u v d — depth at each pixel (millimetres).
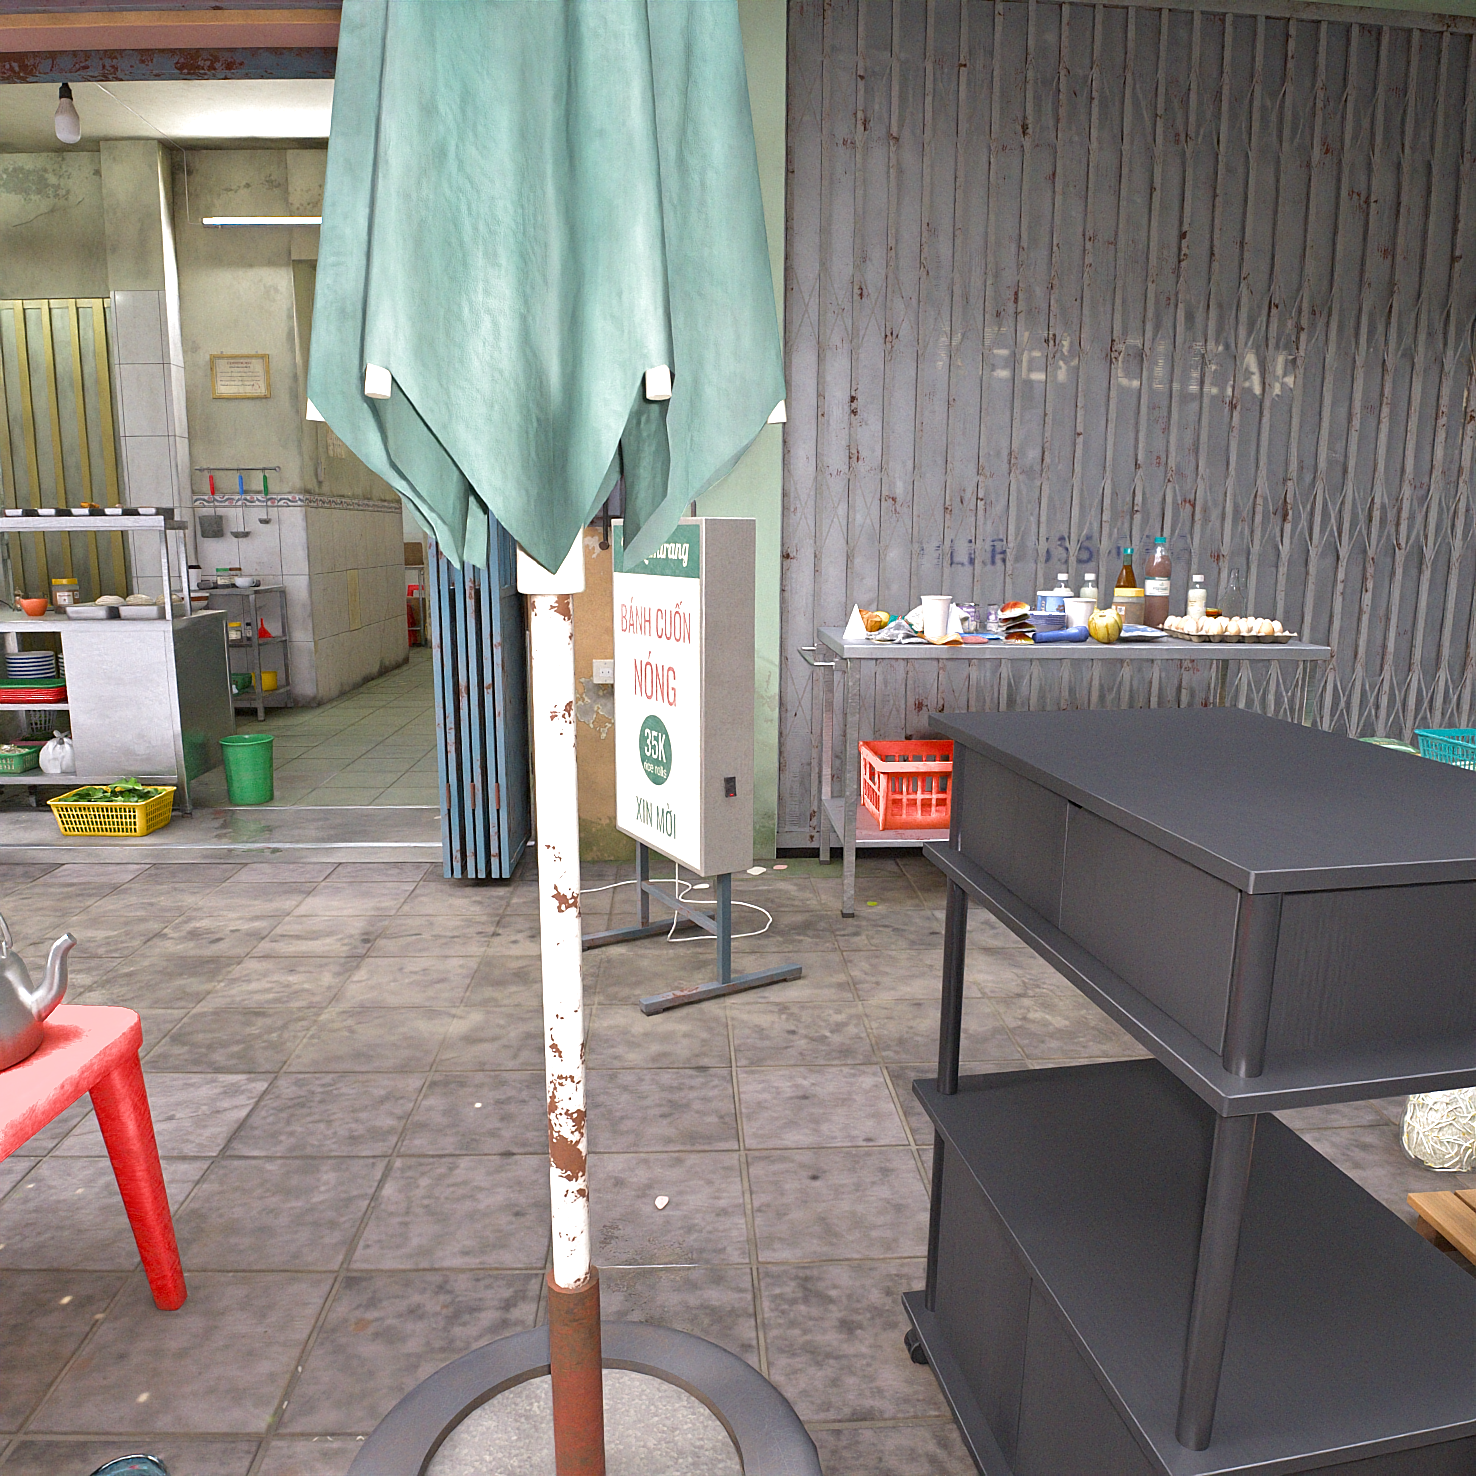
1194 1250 996
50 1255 1535
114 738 3891
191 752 3986
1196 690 3610
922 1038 2270
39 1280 1482
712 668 2293
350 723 5960
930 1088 1302
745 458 3272
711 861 2375
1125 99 3233
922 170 3257
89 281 5978
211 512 6268
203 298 6033
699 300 798
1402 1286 939
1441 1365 843
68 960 2623
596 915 2988
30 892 3120
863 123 3210
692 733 2349
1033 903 1032
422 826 3880
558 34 712
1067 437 3450
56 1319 1406
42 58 3077
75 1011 1359
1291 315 3410
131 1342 1369
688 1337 1205
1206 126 3283
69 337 6059
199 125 5512
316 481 6496
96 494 6238
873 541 3482
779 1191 1731
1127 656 2862
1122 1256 990
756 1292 1499
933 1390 1316
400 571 8496
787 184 3233
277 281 6039
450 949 2737
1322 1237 1011
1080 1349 887
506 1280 1513
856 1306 1467
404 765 4895
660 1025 2325
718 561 2256
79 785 4457
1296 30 3238
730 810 2378
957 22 3188
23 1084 1173
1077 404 3412
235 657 6440
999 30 3176
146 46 3077
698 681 2303
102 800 3678
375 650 7792
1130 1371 848
